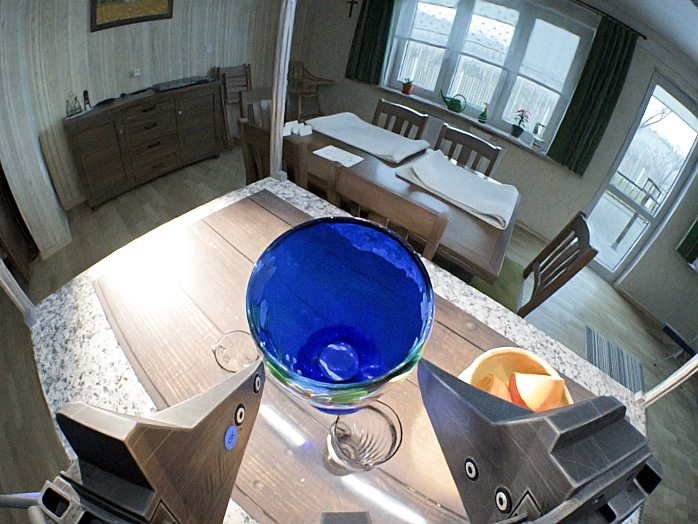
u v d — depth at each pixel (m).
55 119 1.178
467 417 0.075
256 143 1.015
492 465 0.060
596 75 1.463
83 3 0.791
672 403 1.264
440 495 0.323
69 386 0.288
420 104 2.789
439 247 0.920
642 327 1.960
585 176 2.114
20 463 0.371
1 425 0.410
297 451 0.348
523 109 2.154
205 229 0.652
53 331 0.338
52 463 0.500
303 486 0.311
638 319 2.044
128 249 0.548
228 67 2.407
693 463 0.755
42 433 0.564
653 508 0.629
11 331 0.781
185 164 2.297
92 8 0.883
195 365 0.406
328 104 3.457
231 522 0.247
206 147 2.411
